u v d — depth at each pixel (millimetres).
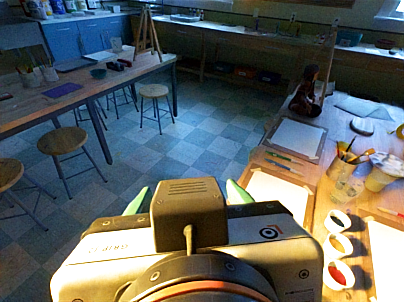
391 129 1247
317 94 1599
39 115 1230
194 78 3691
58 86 1474
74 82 1553
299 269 82
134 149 2107
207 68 3548
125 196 1655
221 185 1792
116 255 85
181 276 62
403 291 570
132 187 1728
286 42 2552
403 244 676
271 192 818
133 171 1870
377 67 2272
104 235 100
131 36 3738
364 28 2578
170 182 108
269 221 102
